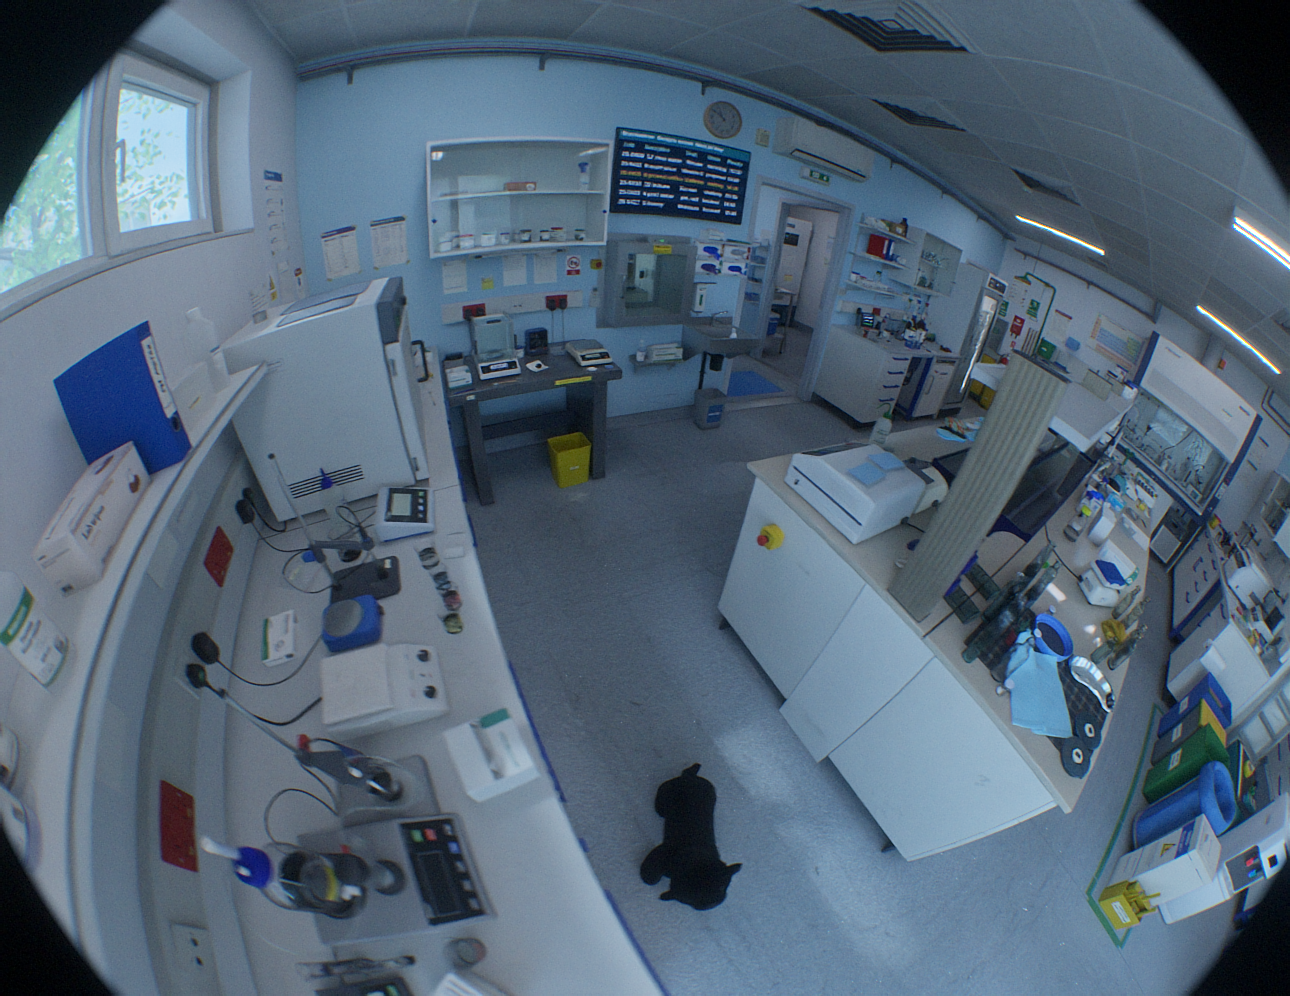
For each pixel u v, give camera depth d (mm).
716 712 1720
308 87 921
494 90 1466
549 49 1318
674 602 2167
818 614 1386
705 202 2440
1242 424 1404
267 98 662
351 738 655
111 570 248
